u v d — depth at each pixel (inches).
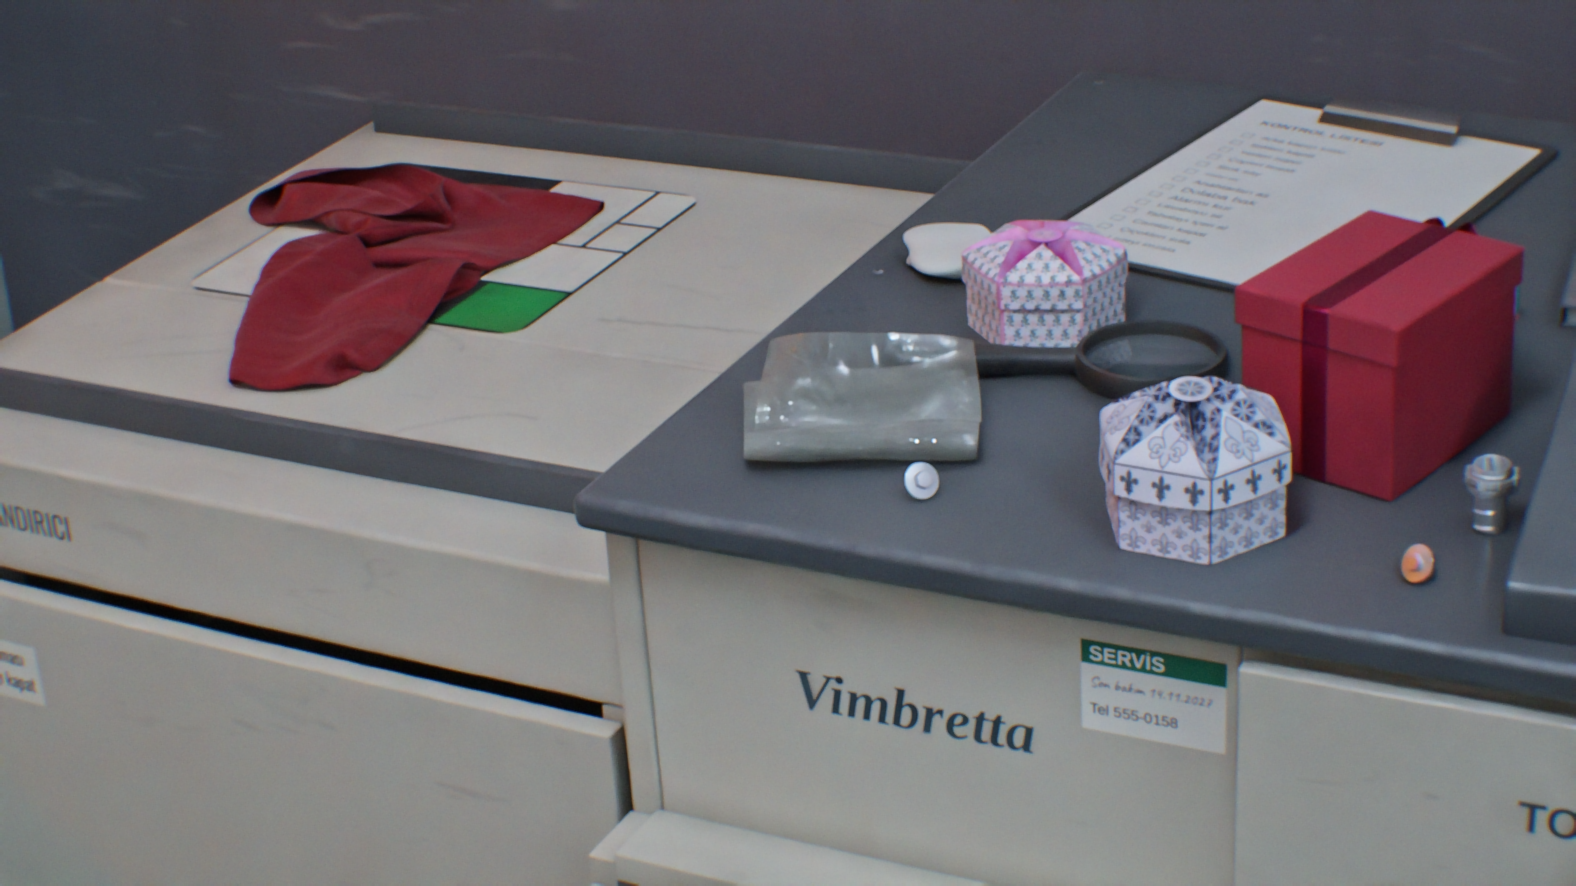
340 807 65.01
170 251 79.02
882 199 78.71
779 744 57.97
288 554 63.56
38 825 70.86
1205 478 51.52
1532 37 76.82
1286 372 54.71
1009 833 56.13
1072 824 55.31
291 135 99.19
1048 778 55.13
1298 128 73.27
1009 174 71.93
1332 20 79.49
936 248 65.96
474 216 79.21
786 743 57.87
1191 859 54.31
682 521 55.80
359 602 63.10
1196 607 51.10
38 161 105.65
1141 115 75.44
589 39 91.67
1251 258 65.34
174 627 65.74
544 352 70.56
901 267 66.69
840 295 65.39
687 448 58.50
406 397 68.64
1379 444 53.71
